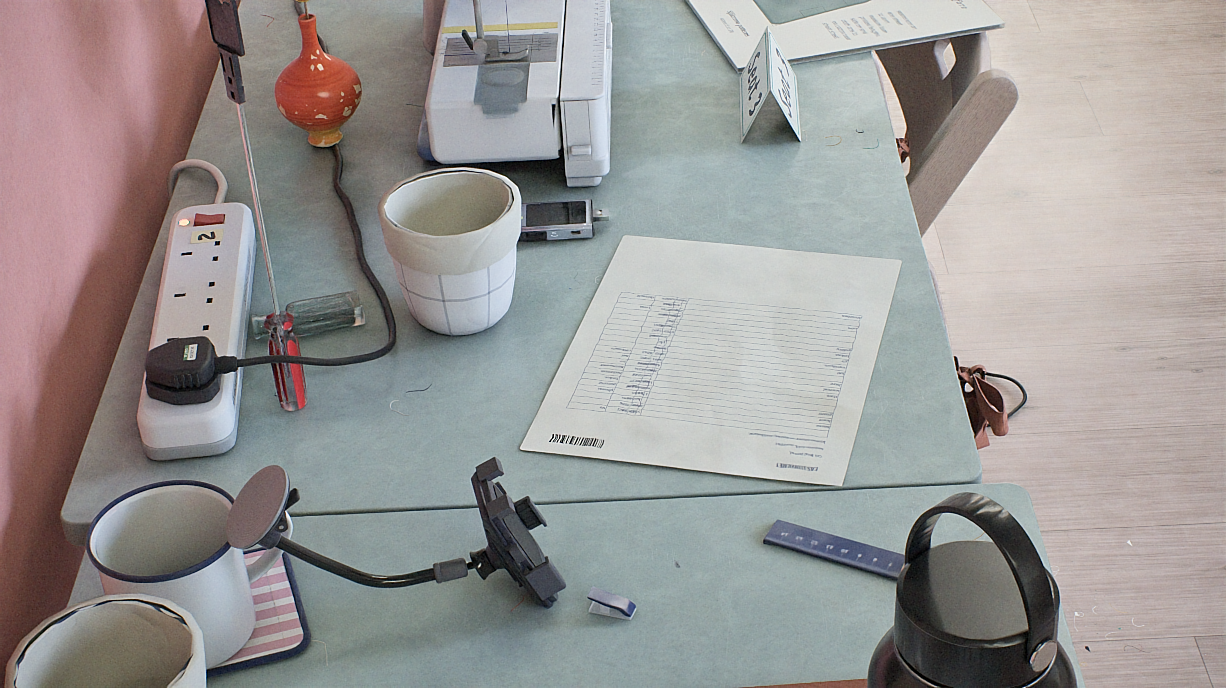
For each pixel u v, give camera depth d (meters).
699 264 1.486
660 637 1.152
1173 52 3.357
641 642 1.150
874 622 1.153
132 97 1.667
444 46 1.623
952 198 2.995
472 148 1.564
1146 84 3.266
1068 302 2.744
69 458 1.441
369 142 1.678
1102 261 2.827
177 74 1.831
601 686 1.121
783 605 1.169
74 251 1.479
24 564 1.329
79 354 1.479
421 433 1.331
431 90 1.559
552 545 1.226
